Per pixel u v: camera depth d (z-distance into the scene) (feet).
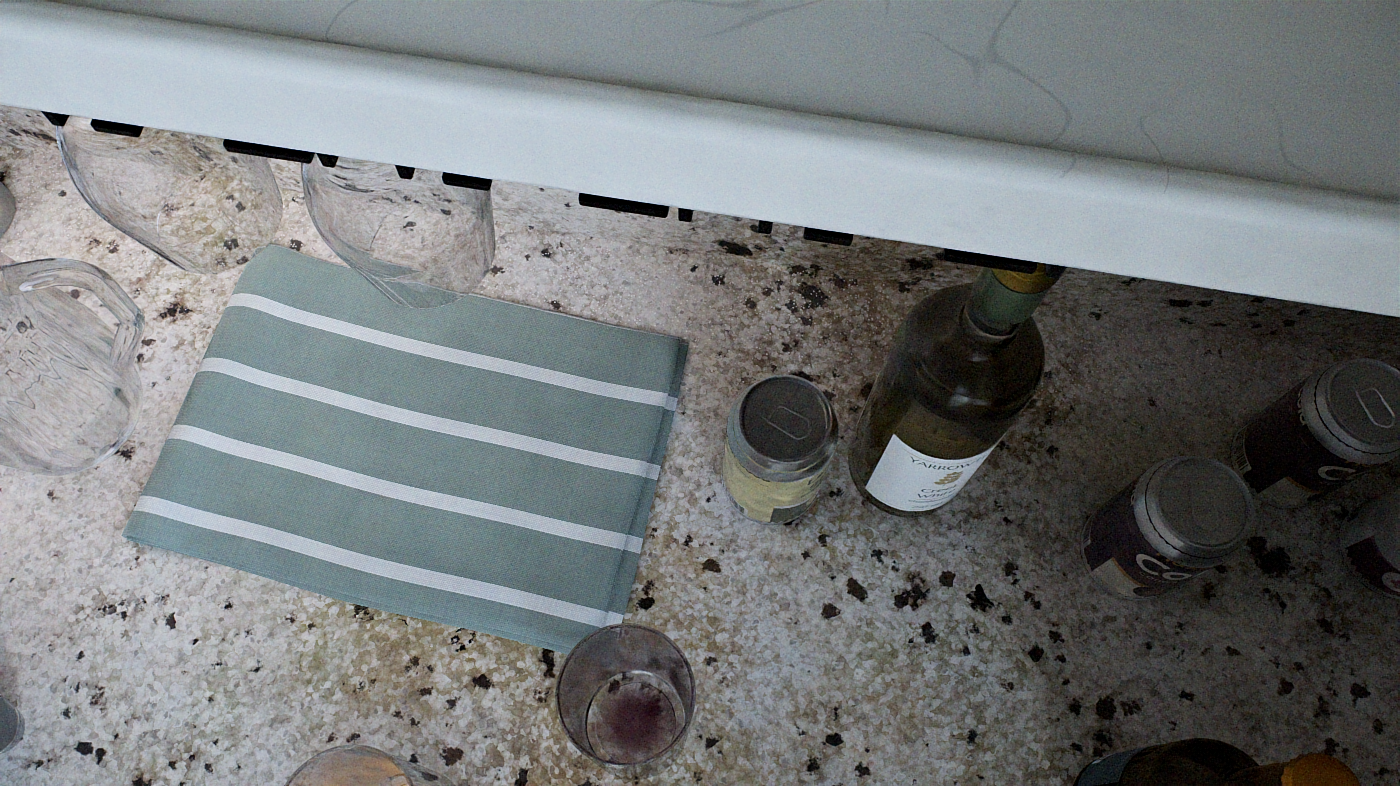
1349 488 2.443
